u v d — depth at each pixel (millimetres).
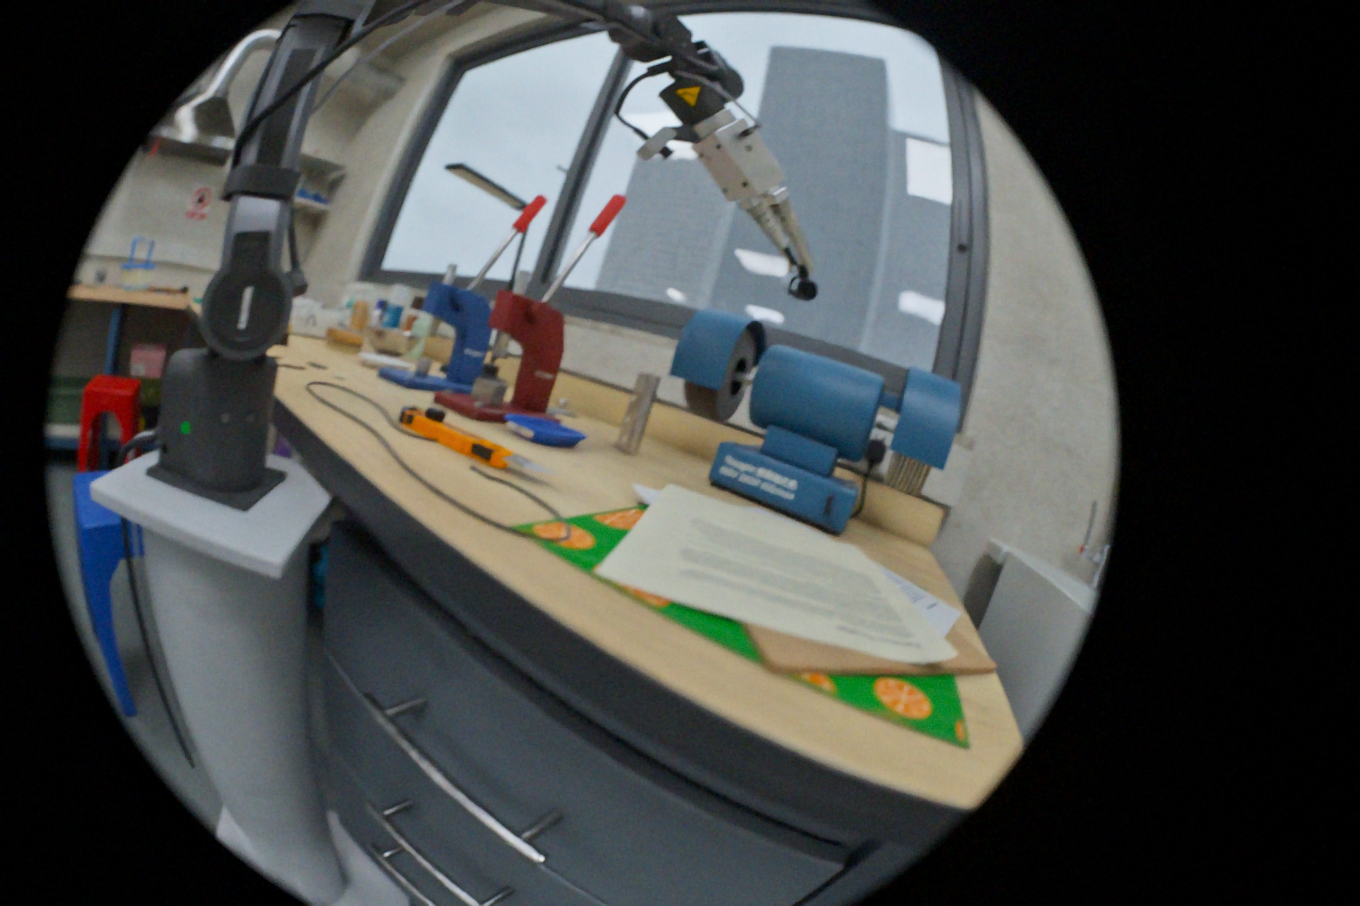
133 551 523
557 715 229
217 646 216
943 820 80
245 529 216
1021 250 496
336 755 406
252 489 256
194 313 965
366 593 329
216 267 1742
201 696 216
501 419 582
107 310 1269
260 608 238
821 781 115
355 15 163
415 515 237
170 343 1686
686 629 198
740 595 238
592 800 207
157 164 1161
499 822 198
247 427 239
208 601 209
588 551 257
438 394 587
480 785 258
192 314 1005
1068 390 459
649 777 193
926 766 106
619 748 213
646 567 254
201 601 206
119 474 188
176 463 224
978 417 587
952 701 153
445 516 247
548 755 225
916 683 172
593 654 170
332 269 1896
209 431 221
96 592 429
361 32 160
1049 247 448
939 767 104
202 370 214
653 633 188
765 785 126
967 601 578
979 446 586
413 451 348
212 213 1603
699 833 170
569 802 216
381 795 349
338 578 358
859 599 269
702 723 143
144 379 1320
